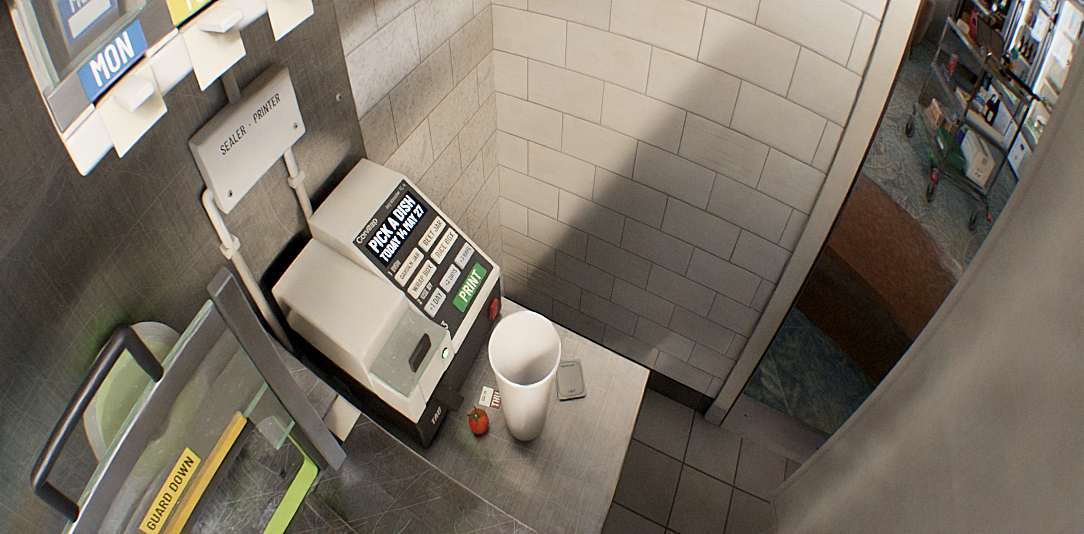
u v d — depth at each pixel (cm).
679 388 143.9
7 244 20.5
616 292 132.5
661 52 83.6
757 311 108.5
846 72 64.6
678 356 135.1
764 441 138.1
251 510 42.2
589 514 55.8
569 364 68.5
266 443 47.1
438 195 100.0
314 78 56.2
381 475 45.9
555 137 110.4
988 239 20.2
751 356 117.0
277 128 49.1
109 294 33.9
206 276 47.4
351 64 62.9
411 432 59.0
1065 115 11.5
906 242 131.3
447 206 105.4
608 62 91.1
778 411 144.3
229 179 44.2
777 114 77.5
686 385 141.4
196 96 39.5
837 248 129.1
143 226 36.9
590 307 142.8
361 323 54.2
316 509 42.0
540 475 59.0
